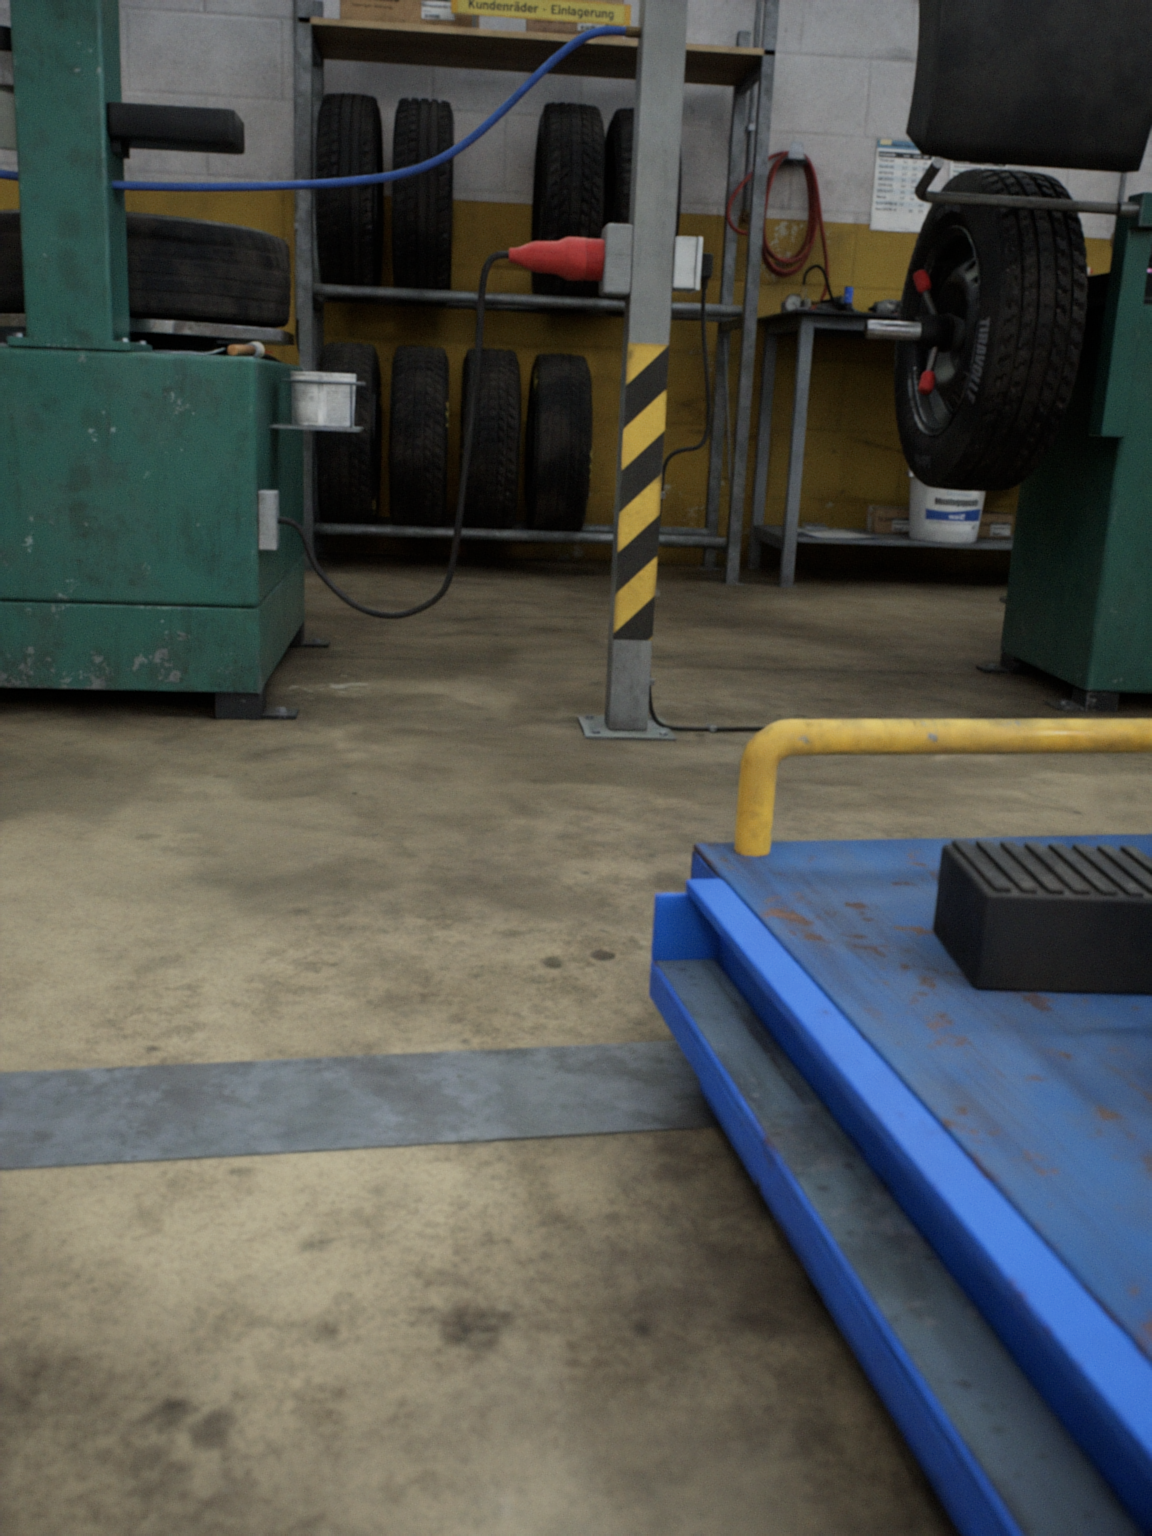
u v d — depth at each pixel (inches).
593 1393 33.40
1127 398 107.30
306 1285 36.94
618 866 71.33
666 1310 36.59
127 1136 43.69
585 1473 30.89
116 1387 32.86
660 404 94.05
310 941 59.90
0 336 176.29
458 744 94.62
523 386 198.45
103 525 94.14
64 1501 29.44
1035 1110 33.86
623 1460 31.32
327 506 178.57
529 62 178.72
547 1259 38.53
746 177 188.77
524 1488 30.38
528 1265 38.23
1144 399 108.23
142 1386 32.93
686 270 91.79
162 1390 32.83
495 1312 36.20
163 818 75.80
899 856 52.83
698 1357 34.83
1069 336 103.63
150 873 67.26
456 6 165.35
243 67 184.78
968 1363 29.35
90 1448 30.94
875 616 162.50
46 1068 47.88
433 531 182.41
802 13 189.25
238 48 184.14
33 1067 47.90
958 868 42.62
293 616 119.51
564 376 178.02
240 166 187.82
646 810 81.31
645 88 88.96
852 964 42.32
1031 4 93.73
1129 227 103.92
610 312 182.70
